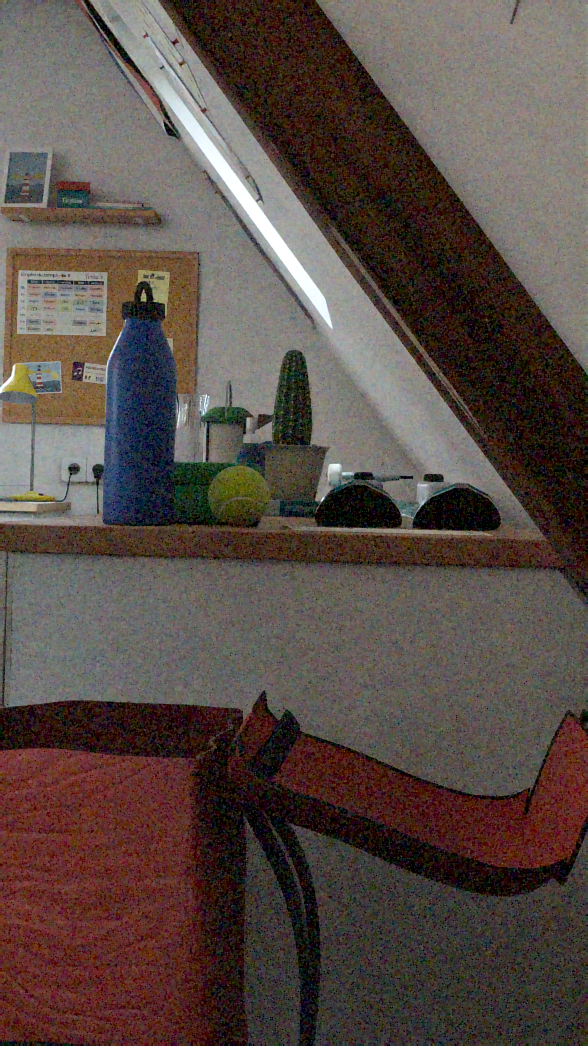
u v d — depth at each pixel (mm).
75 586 1897
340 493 2233
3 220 6299
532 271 1163
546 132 856
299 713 1889
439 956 1886
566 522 1242
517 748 1880
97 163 6282
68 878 1437
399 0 972
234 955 1624
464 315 1243
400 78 1136
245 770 1425
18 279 6286
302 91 1246
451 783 1883
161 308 1980
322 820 1438
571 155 840
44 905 1438
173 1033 1433
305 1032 1466
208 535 1882
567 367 1241
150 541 1885
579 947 1880
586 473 1241
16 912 1438
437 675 1882
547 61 764
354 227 1246
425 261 1244
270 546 1880
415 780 1749
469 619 1880
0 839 1439
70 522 2027
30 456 6307
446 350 1244
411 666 1883
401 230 1244
